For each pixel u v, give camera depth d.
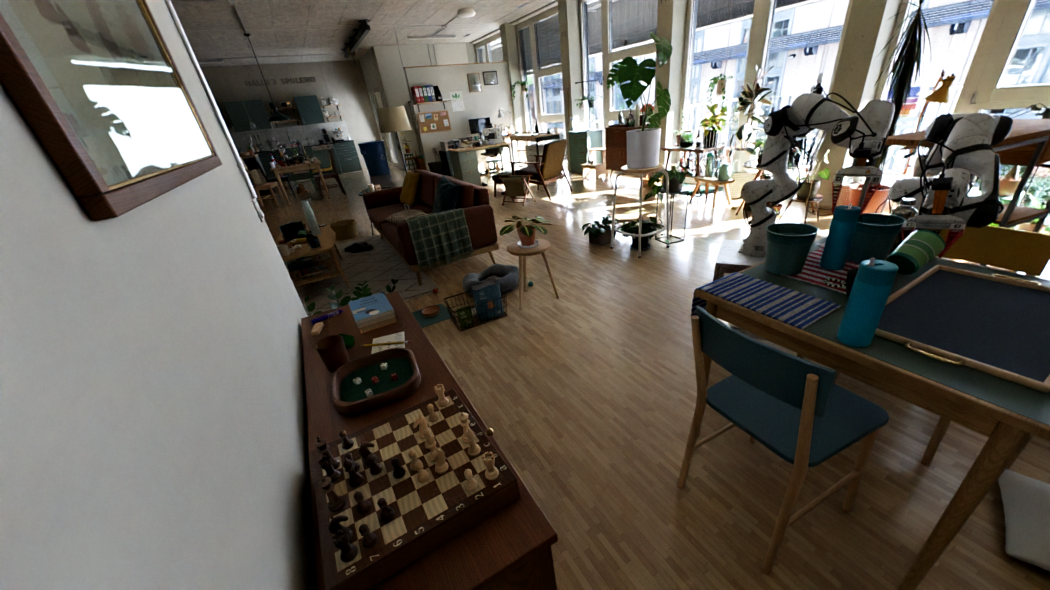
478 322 2.823
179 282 0.584
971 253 1.498
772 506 1.400
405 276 3.764
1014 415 0.781
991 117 1.297
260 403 0.743
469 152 7.266
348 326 1.447
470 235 3.516
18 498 0.240
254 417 0.685
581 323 2.668
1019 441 0.810
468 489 0.703
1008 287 1.194
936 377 0.894
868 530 1.296
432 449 0.765
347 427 0.966
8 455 0.243
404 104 10.619
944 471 1.455
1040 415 0.774
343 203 7.601
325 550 0.633
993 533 1.251
